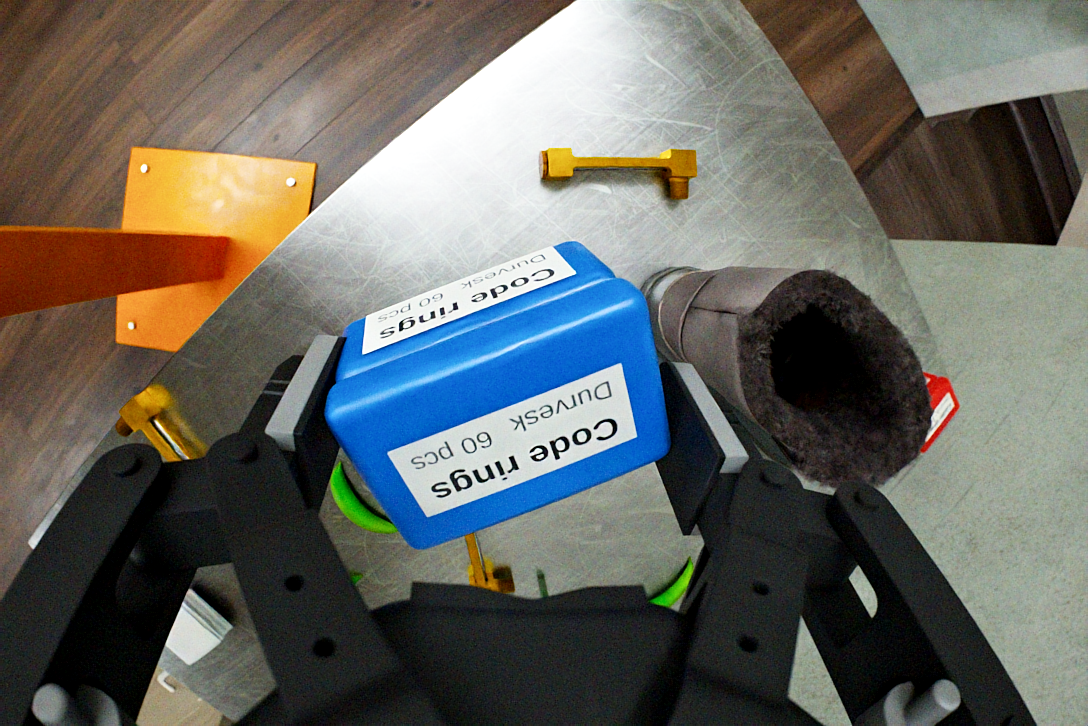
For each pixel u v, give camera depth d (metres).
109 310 1.073
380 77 1.084
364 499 0.370
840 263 0.395
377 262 0.341
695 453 0.101
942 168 1.352
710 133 0.358
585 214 0.356
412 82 1.097
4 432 1.066
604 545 0.407
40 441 1.091
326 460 0.100
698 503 0.097
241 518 0.064
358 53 1.065
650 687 0.052
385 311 0.116
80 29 0.922
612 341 0.093
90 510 0.058
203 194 1.056
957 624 0.058
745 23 0.346
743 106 0.358
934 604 0.062
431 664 0.052
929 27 1.065
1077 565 0.260
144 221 1.042
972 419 0.444
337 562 0.055
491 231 0.349
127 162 1.018
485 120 0.334
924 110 1.293
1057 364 0.393
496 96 0.332
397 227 0.339
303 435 0.083
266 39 1.022
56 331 1.055
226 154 1.049
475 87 0.329
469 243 0.348
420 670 0.051
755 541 0.066
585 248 0.117
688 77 0.348
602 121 0.346
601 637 0.058
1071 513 0.292
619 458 0.107
